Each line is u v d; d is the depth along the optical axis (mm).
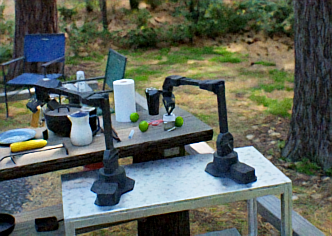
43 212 2962
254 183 2408
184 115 3138
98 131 2933
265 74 7346
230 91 6550
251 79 7106
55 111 2951
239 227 3309
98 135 2866
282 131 5012
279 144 4630
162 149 2801
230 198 2349
